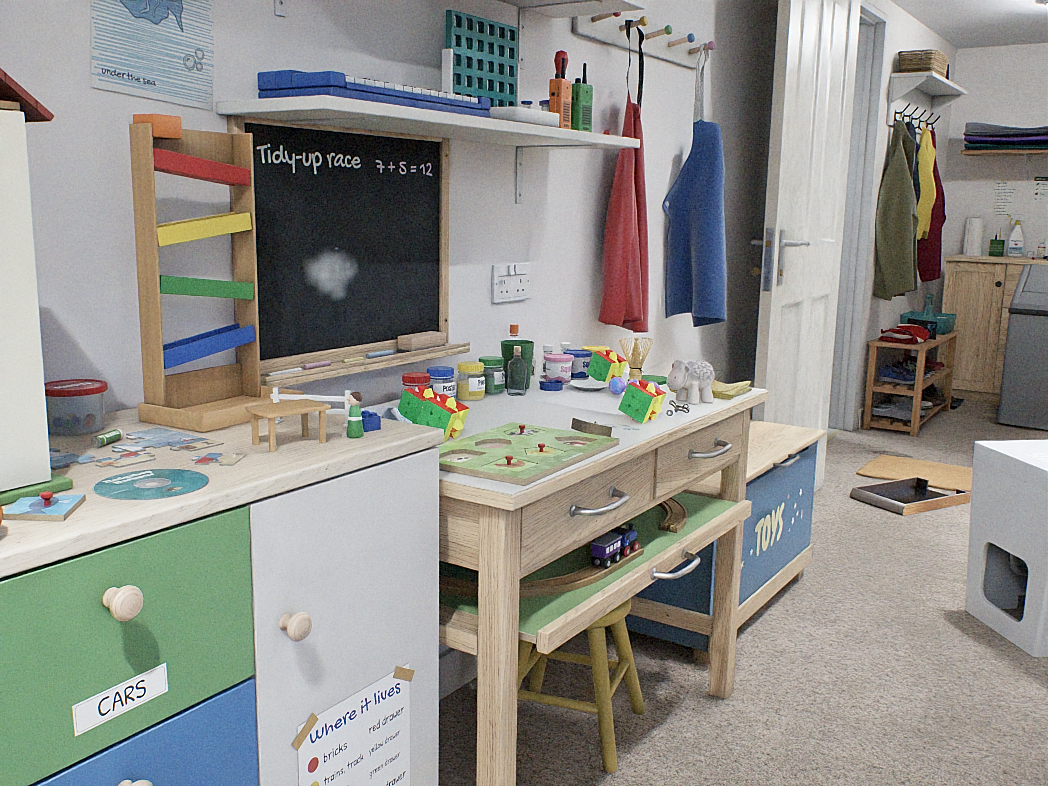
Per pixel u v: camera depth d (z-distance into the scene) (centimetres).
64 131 135.6
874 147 477.6
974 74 599.5
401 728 137.8
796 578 299.9
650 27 269.0
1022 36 556.4
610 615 197.7
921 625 269.3
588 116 213.2
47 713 92.1
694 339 323.3
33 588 89.4
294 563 116.7
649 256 288.9
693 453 191.0
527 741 207.4
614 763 196.4
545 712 219.4
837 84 354.7
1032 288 511.0
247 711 113.2
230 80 157.7
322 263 177.9
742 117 334.8
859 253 488.8
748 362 367.4
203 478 110.5
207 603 106.4
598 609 158.4
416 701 140.2
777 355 327.3
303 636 114.9
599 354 217.6
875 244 498.3
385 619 132.1
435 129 179.3
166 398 141.0
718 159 291.4
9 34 127.9
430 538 138.3
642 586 171.4
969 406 574.2
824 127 348.5
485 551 141.6
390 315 195.0
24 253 99.1
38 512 95.9
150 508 100.0
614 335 276.5
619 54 260.2
